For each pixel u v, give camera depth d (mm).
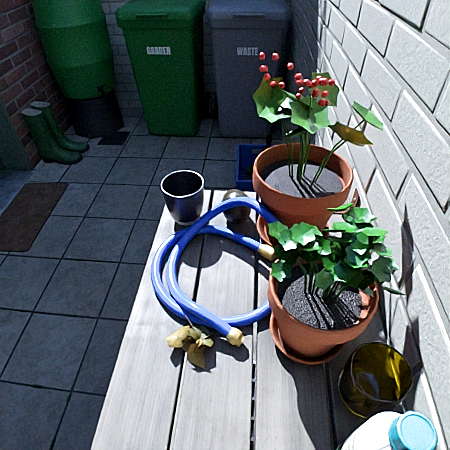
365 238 346
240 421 415
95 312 1382
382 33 573
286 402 432
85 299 1428
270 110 508
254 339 1086
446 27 371
